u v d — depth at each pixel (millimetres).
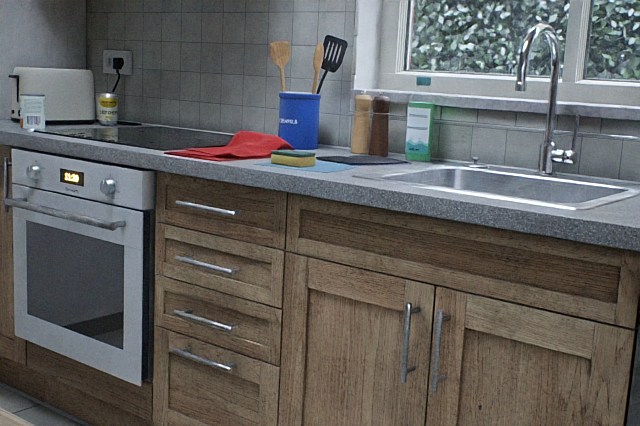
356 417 1848
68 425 2584
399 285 1730
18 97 2786
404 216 1704
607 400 1482
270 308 1962
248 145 2191
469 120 2226
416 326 1715
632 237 1384
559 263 1517
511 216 1514
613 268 1457
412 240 1707
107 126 2873
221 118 2788
